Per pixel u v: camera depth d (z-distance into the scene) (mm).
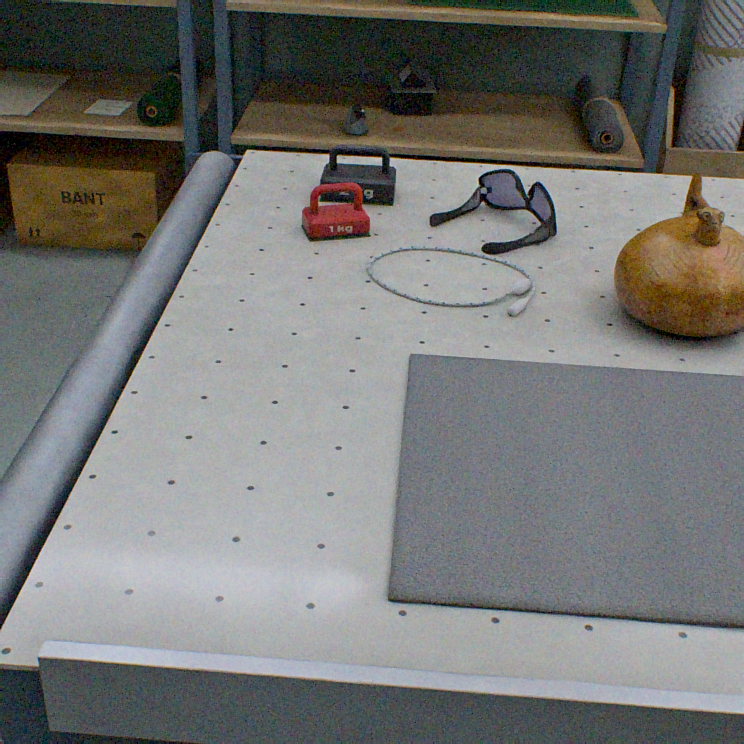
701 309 1238
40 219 3288
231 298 1345
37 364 2736
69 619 863
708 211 1234
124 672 791
